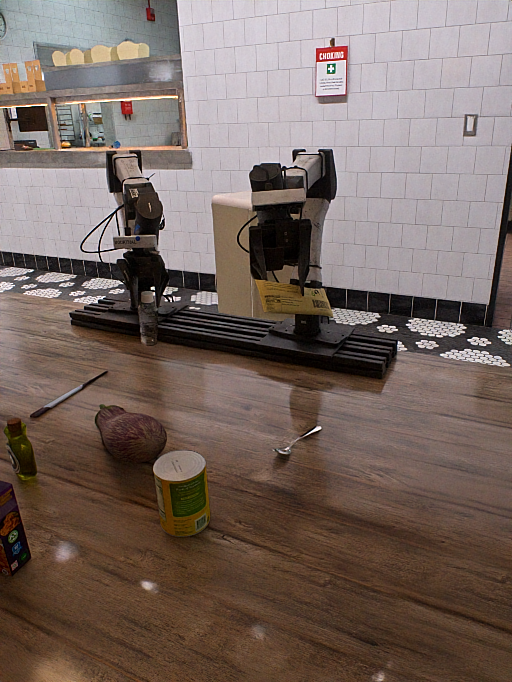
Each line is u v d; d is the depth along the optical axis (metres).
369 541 0.755
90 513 0.828
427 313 3.490
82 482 0.900
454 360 1.296
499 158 2.986
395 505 0.823
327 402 1.126
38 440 1.024
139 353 1.394
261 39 3.332
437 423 1.036
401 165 3.234
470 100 2.946
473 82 2.908
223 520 0.804
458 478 0.878
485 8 2.762
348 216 3.498
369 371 1.220
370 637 0.615
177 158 3.888
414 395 1.142
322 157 1.174
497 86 2.865
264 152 3.596
